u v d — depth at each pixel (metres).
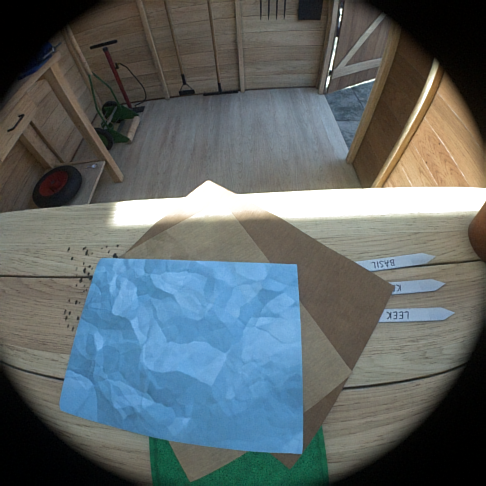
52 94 1.543
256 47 1.769
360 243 0.313
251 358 0.248
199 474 0.195
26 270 0.335
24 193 1.351
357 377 0.234
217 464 0.200
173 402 0.231
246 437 0.210
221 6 1.503
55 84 0.984
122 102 2.162
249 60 1.861
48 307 0.302
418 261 0.290
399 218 0.327
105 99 2.120
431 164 0.810
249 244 0.319
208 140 1.765
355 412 0.217
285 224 0.332
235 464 0.200
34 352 0.270
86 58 1.763
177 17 1.559
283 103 1.944
